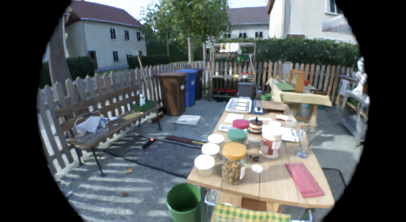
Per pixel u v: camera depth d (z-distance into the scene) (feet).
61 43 7.122
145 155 6.382
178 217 3.097
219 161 2.334
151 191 4.582
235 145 1.930
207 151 2.297
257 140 2.879
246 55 12.508
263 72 12.940
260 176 1.997
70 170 5.179
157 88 10.913
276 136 2.202
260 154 2.464
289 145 2.663
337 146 6.373
